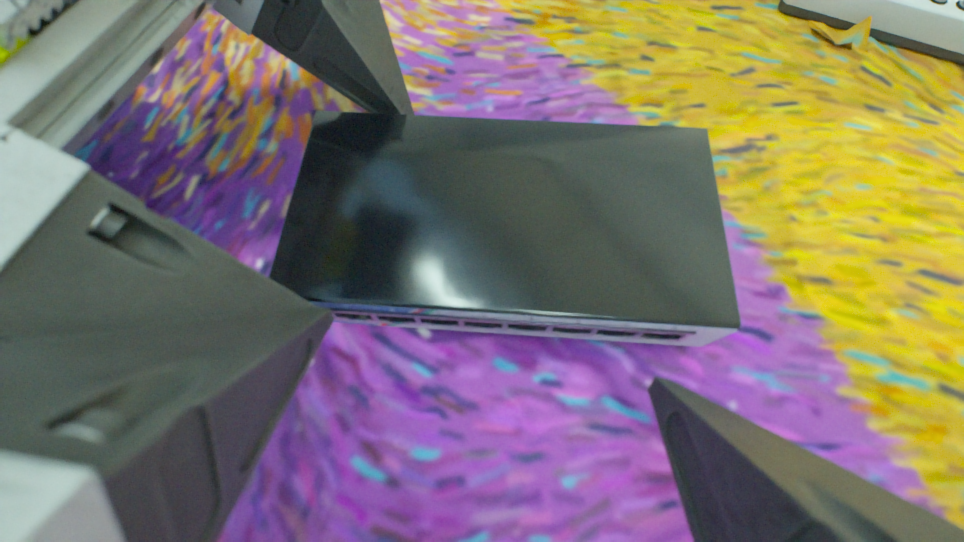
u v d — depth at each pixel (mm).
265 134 177
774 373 136
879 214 158
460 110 181
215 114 182
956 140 171
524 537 120
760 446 78
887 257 151
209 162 172
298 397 135
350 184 135
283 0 120
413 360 139
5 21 69
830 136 172
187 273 89
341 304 121
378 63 141
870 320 143
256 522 122
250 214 162
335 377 138
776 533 63
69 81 86
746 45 193
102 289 76
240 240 158
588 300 119
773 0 205
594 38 197
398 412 133
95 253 76
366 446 129
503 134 142
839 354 138
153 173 170
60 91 85
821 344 140
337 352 141
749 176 166
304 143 175
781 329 142
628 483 124
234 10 130
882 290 147
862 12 185
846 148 170
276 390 78
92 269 75
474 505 123
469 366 138
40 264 69
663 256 124
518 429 131
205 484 58
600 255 124
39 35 80
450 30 200
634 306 118
